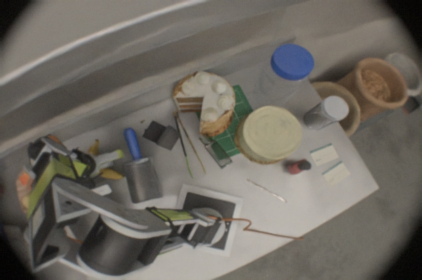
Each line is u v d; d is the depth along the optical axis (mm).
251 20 491
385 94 1059
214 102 521
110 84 498
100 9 88
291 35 629
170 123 639
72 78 101
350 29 775
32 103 422
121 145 619
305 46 769
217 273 525
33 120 478
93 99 523
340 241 1354
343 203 576
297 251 1339
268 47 619
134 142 563
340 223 1389
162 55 482
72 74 99
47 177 219
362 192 585
